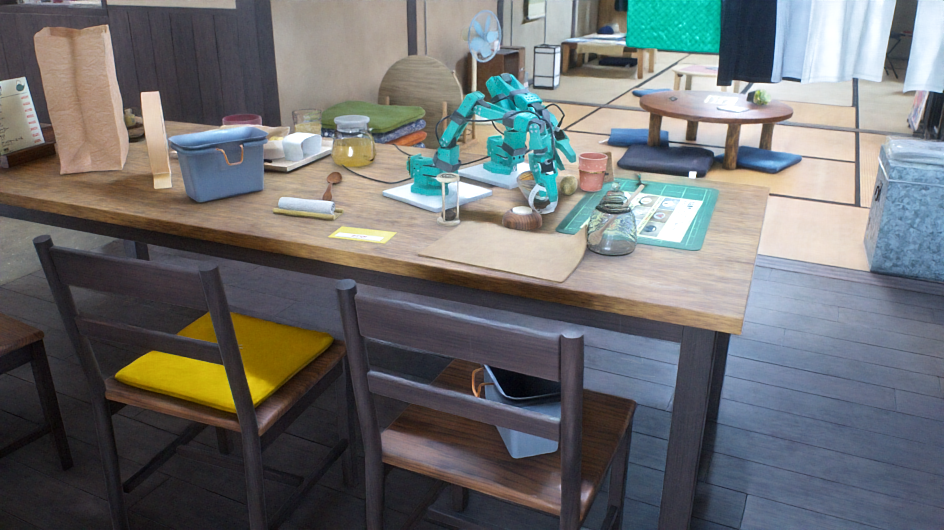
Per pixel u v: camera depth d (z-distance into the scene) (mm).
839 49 2789
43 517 1702
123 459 1906
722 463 1912
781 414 2115
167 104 4193
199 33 3925
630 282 1352
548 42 7527
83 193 1820
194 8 3881
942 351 2450
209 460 1699
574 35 8197
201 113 4107
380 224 1625
